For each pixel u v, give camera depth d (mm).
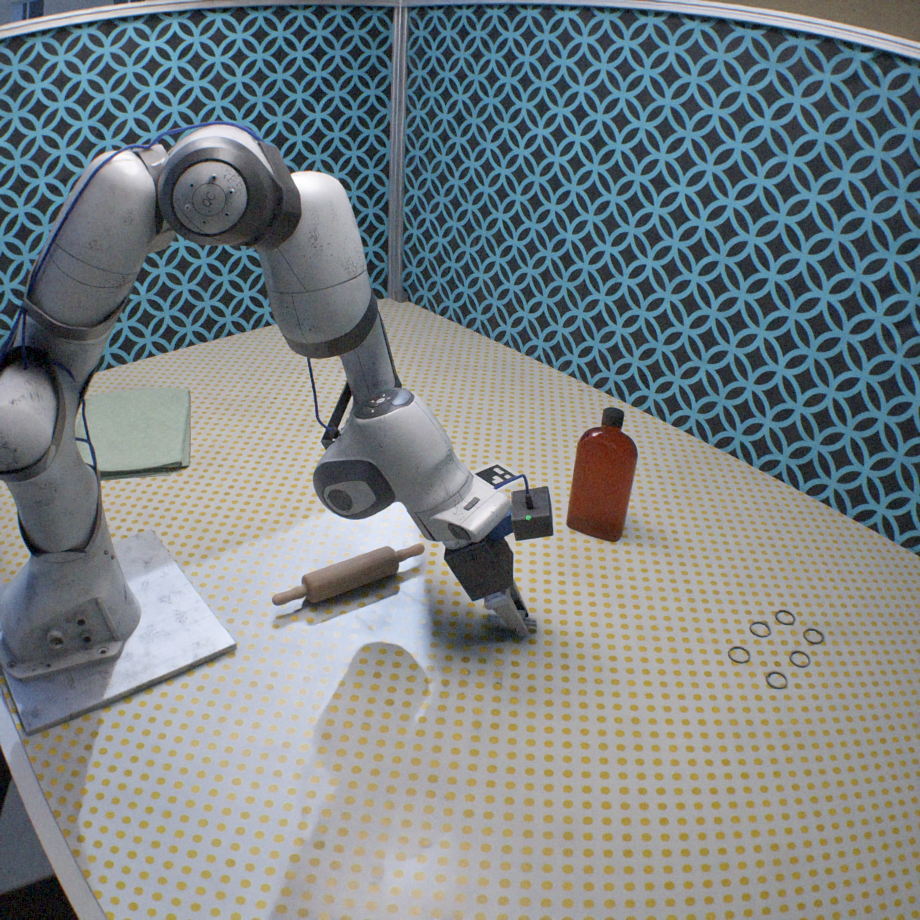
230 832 698
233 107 1583
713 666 935
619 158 1406
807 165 1104
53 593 838
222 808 724
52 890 1246
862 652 945
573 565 1117
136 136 1465
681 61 1215
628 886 658
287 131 1701
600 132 1419
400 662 935
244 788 751
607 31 1311
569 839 713
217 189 619
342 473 869
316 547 1132
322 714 853
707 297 1356
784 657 945
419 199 1926
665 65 1245
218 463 1327
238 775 765
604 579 1091
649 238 1417
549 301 1684
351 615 1006
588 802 755
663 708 874
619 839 711
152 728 809
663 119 1295
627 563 1124
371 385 938
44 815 676
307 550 1124
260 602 1018
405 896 649
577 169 1498
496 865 685
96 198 650
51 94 1288
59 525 804
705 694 892
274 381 1627
